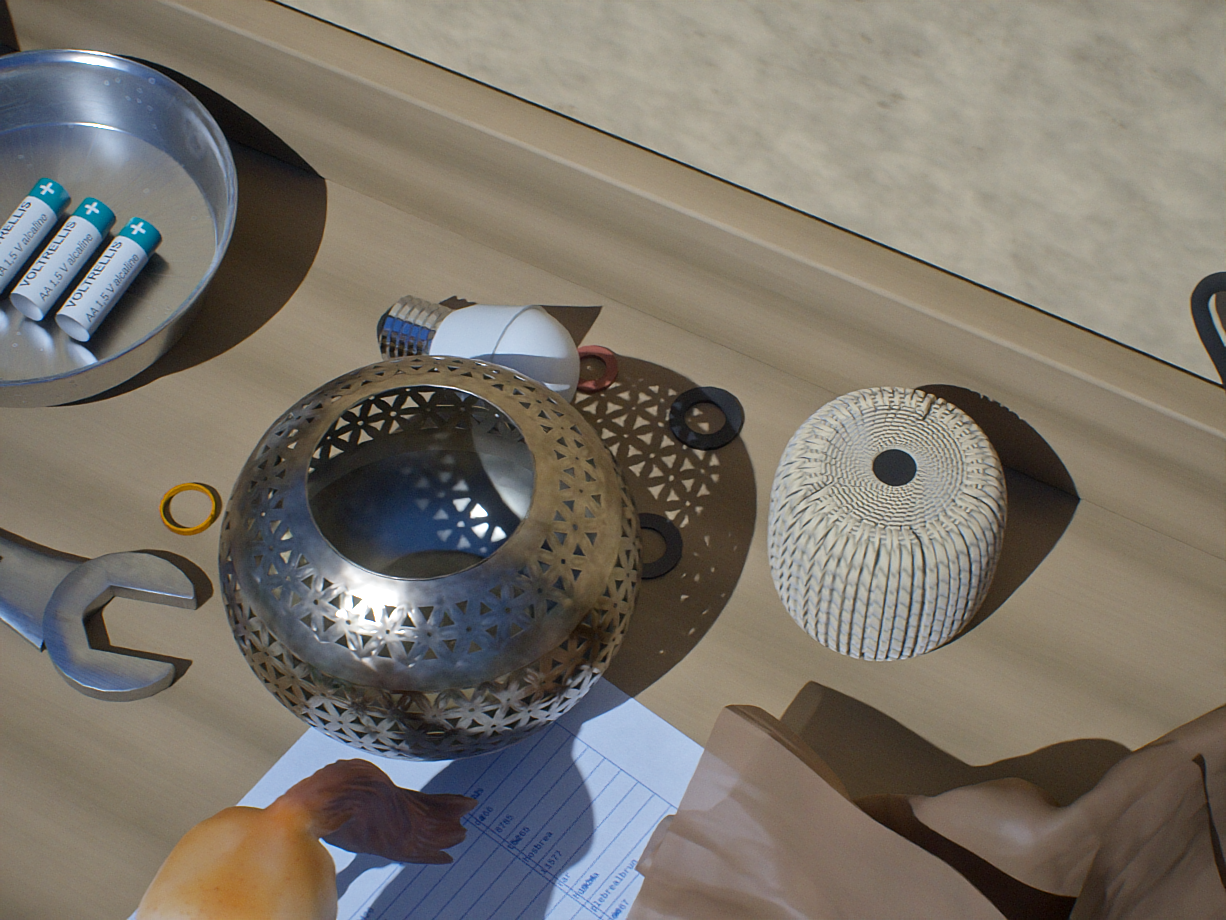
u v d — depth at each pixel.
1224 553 0.887
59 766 0.856
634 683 0.870
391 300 0.953
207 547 0.899
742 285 0.903
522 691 0.796
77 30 0.982
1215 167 0.775
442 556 0.895
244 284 0.957
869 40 0.807
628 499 0.830
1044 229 0.838
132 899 0.831
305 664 0.794
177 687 0.871
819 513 0.822
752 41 0.835
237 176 0.983
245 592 0.804
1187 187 0.788
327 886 0.714
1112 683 0.868
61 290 0.932
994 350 0.861
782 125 0.862
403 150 0.939
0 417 0.928
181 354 0.941
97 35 0.978
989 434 0.901
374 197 0.974
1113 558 0.893
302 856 0.713
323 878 0.714
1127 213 0.812
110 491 0.911
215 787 0.852
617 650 0.828
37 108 0.977
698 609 0.885
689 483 0.911
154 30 0.956
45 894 0.832
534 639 0.790
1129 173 0.796
